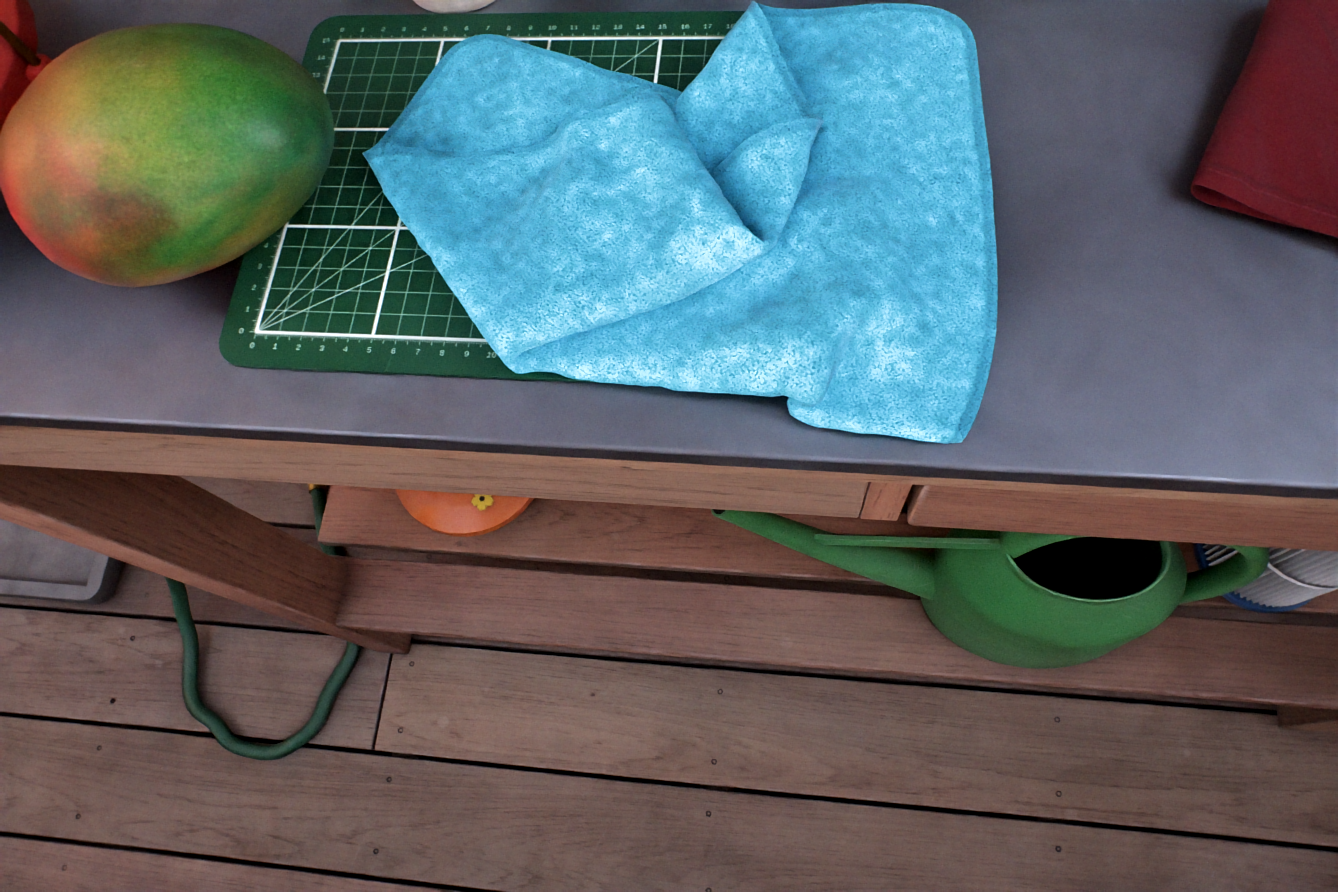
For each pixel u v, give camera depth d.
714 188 0.340
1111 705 1.108
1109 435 0.323
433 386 0.357
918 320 0.335
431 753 1.169
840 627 0.957
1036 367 0.335
